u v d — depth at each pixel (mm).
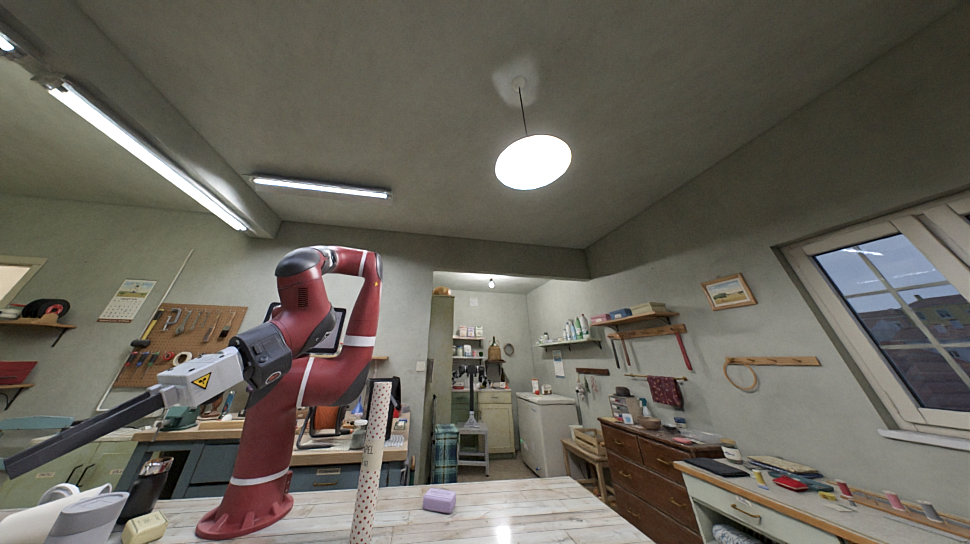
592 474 2837
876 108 1260
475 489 801
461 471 3155
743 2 1083
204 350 2155
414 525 623
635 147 1819
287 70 1365
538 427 3103
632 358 2532
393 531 600
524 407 3535
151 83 1438
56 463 1543
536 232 3039
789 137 1560
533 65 1325
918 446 1076
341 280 2667
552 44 1236
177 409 1547
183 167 1721
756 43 1220
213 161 1891
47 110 1610
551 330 4114
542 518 658
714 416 1806
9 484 1475
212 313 2292
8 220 2357
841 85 1377
